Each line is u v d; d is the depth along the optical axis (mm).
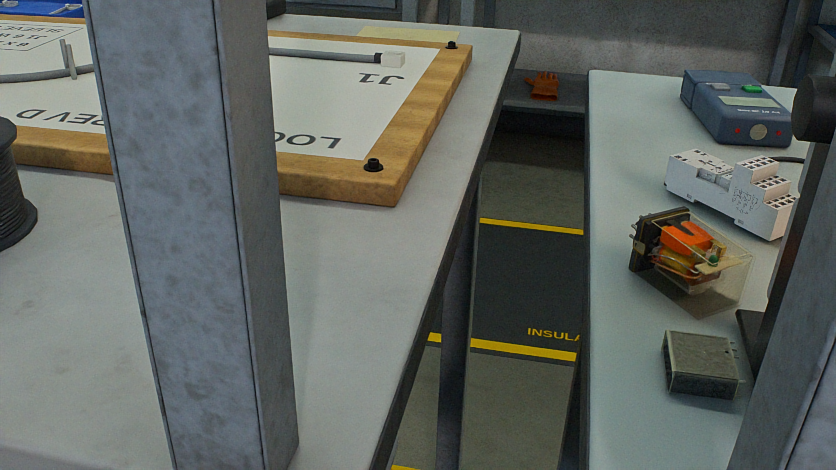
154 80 193
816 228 157
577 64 2899
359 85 639
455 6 2889
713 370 316
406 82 650
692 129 617
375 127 550
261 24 206
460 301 1018
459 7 2888
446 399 1109
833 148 152
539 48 2900
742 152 575
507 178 2667
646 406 314
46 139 518
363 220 458
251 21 199
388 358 340
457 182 511
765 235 442
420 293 388
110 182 498
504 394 1642
